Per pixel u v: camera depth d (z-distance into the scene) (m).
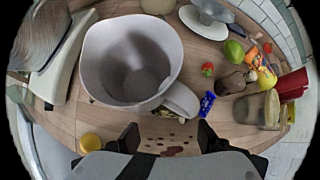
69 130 0.149
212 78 0.202
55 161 0.298
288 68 0.269
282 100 0.169
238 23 0.263
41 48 0.065
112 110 0.171
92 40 0.072
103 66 0.100
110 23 0.074
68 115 0.156
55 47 0.106
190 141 0.174
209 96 0.184
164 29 0.079
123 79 0.175
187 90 0.072
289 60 0.227
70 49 0.134
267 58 0.263
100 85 0.083
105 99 0.067
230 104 0.196
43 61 0.089
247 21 0.227
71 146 0.141
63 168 0.358
